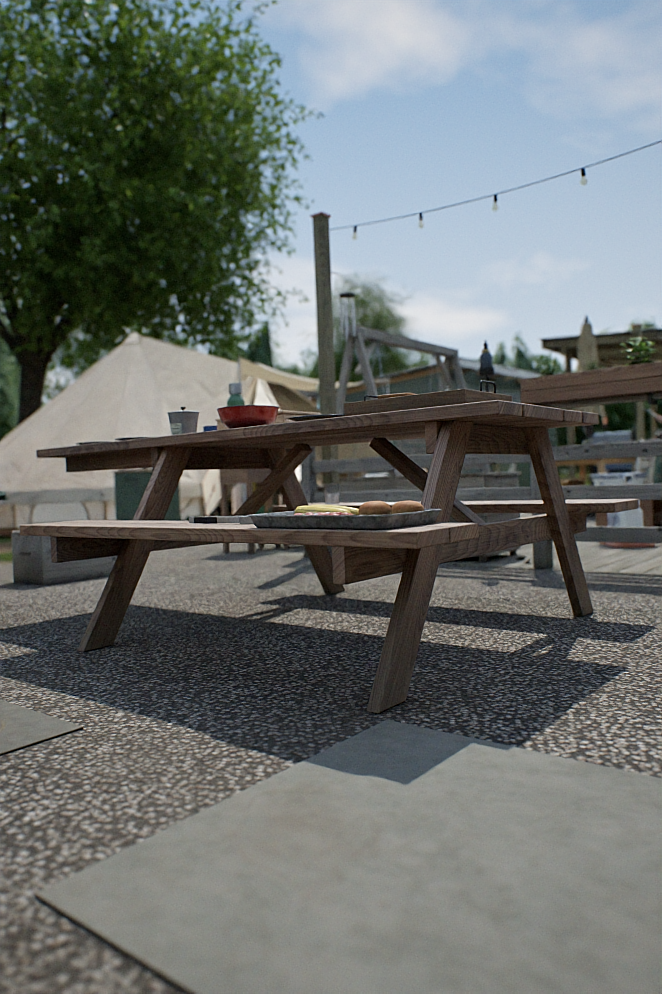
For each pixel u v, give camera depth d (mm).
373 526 1656
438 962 829
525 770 1354
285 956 849
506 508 2853
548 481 2546
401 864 1042
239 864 1059
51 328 15590
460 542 2126
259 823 1184
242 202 15501
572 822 1146
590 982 787
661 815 1158
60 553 2486
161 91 13457
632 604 2997
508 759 1409
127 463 3085
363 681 2013
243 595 3646
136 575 2680
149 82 12730
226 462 3093
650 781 1285
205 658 2352
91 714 1812
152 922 926
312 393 17139
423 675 2051
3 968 857
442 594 3436
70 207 11931
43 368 15972
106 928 917
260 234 16244
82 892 1001
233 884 1006
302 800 1263
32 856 1118
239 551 6008
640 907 918
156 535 2126
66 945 896
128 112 13976
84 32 12269
